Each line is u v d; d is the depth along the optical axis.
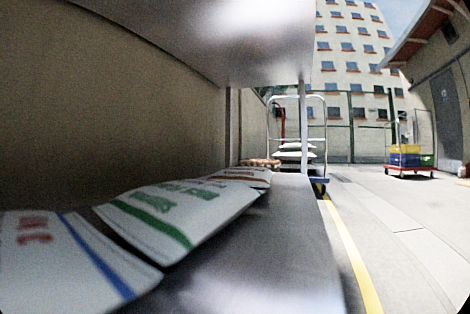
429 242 0.276
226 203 0.254
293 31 0.461
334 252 0.491
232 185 0.333
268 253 0.192
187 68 0.804
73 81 0.300
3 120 0.115
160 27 0.435
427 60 1.424
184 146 0.818
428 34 0.999
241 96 1.534
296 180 0.713
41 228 0.073
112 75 0.423
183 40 0.535
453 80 0.797
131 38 0.458
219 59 0.704
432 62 1.277
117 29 0.392
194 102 0.885
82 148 0.353
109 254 0.113
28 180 0.191
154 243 0.151
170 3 0.330
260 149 2.416
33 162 0.208
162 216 0.188
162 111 0.666
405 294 0.153
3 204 0.107
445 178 0.990
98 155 0.405
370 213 0.765
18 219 0.060
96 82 0.373
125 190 0.498
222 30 0.487
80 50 0.293
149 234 0.164
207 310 0.099
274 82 0.964
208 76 0.899
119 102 0.466
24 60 0.136
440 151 1.506
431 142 1.824
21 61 0.128
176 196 0.238
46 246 0.058
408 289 0.161
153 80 0.600
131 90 0.507
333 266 0.142
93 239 0.128
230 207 0.258
